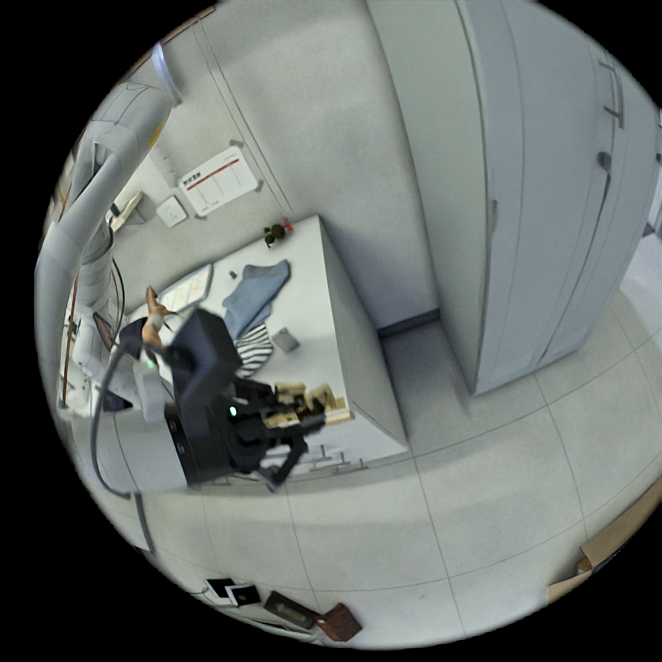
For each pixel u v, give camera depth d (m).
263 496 1.069
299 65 0.471
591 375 1.016
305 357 0.550
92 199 0.111
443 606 0.589
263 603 0.651
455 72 0.271
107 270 0.237
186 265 0.827
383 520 0.924
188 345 0.135
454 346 1.234
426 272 1.136
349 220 0.874
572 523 0.668
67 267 0.100
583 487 0.750
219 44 0.342
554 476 0.836
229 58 0.391
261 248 0.806
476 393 1.063
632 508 0.505
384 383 1.010
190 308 0.749
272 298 0.660
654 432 0.708
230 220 0.760
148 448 0.134
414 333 1.394
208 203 0.691
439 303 1.271
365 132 0.660
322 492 1.045
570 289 0.625
